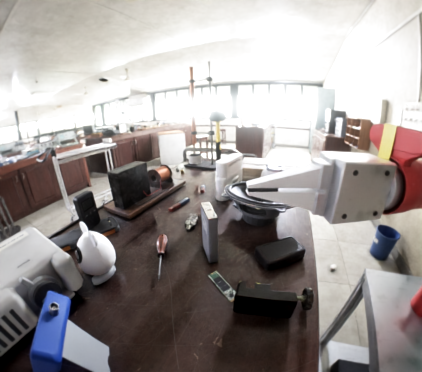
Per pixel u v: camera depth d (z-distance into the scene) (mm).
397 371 205
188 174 992
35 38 2021
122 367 186
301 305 278
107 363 184
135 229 527
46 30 1931
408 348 239
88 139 4061
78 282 292
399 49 1158
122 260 404
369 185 157
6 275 205
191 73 950
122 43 3322
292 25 2675
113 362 191
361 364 484
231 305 296
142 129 4675
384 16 1243
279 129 6549
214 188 802
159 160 5150
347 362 515
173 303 302
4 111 6721
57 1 1384
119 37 2991
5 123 8145
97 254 319
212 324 262
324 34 2792
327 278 1266
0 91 3831
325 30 2613
